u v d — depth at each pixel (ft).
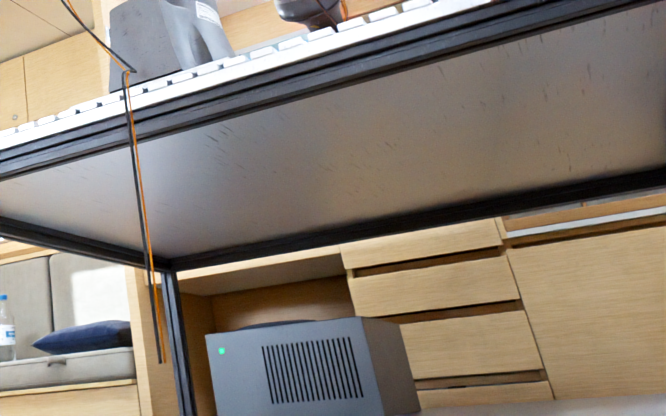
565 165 5.339
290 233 6.874
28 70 12.569
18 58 12.783
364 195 5.745
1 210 5.417
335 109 3.975
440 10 3.074
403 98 3.894
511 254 6.840
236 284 9.252
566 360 6.385
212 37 4.037
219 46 4.012
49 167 4.134
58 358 8.790
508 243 6.934
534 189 5.945
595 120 4.446
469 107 4.088
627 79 3.863
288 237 6.997
